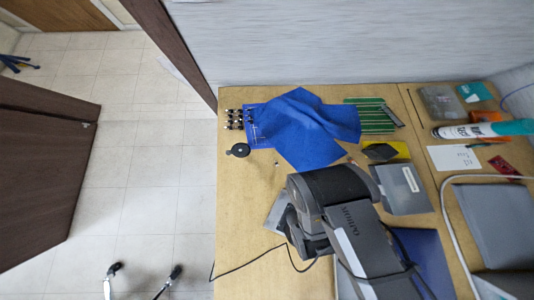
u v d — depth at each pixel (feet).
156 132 4.310
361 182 0.555
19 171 2.824
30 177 2.965
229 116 1.849
